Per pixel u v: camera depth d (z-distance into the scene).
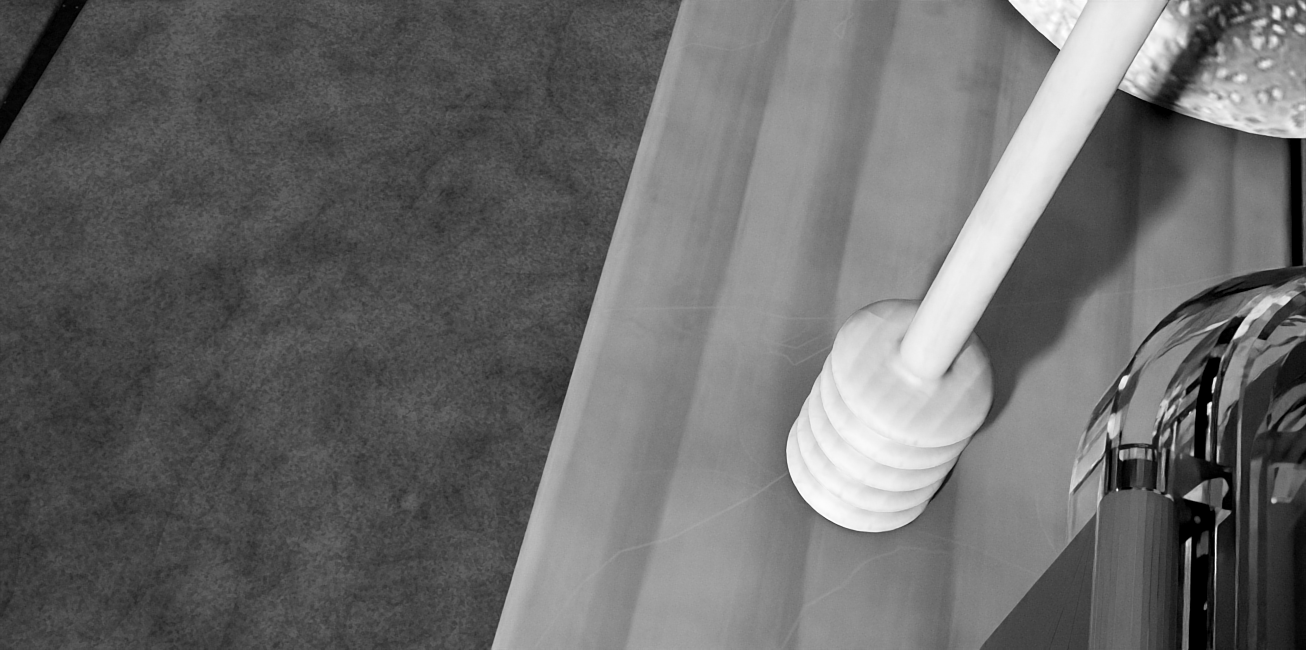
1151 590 0.124
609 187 1.346
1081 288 0.248
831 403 0.205
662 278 0.234
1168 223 0.258
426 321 1.242
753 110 0.254
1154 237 0.256
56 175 1.250
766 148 0.251
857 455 0.207
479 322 1.251
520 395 1.223
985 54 0.271
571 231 1.314
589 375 0.223
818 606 0.211
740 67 0.259
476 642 1.114
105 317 1.193
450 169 1.324
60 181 1.248
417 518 1.155
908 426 0.197
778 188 0.247
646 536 0.211
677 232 0.239
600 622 0.204
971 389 0.201
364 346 1.220
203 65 1.333
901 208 0.249
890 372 0.200
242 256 1.243
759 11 0.266
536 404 1.222
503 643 0.200
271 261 1.245
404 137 1.333
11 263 1.202
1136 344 0.244
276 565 1.116
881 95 0.261
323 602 1.109
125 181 1.259
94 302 1.197
